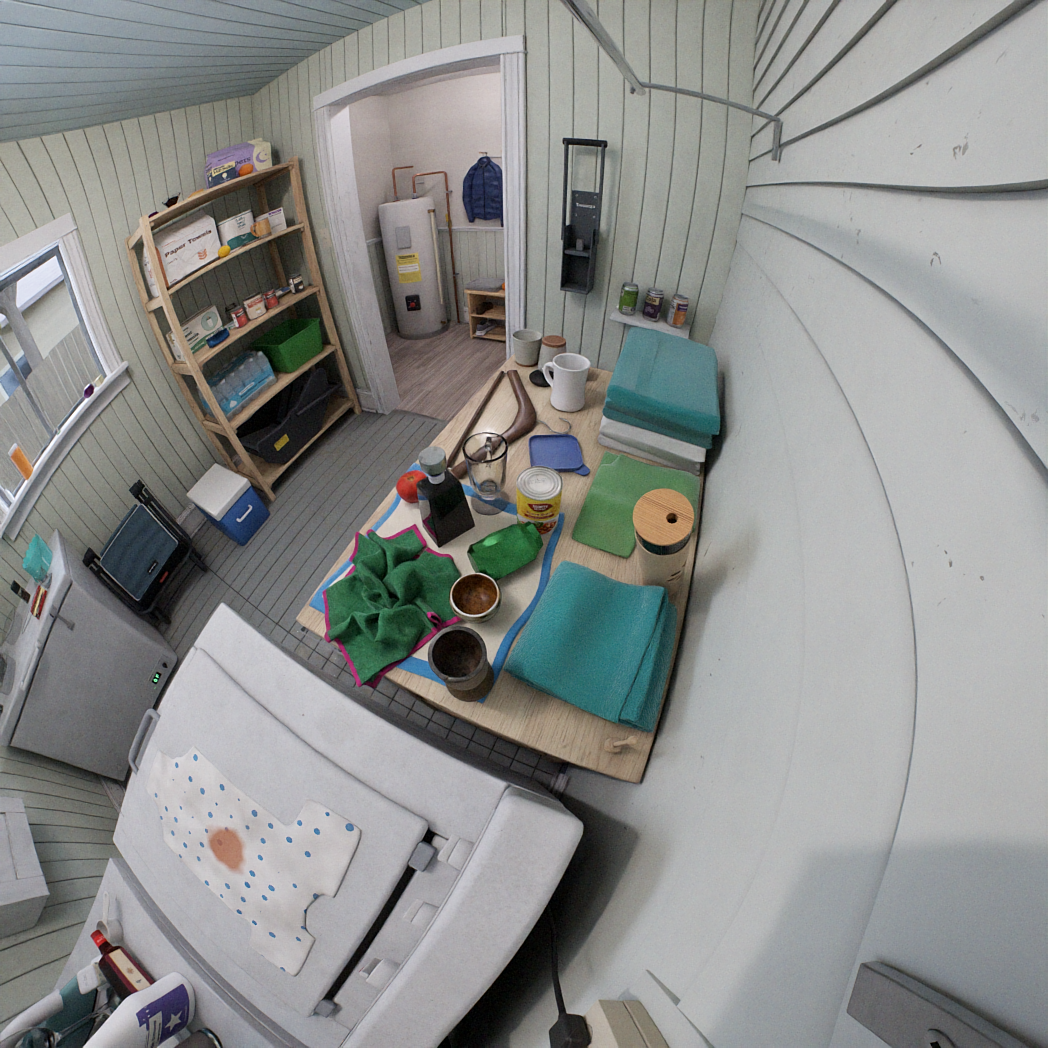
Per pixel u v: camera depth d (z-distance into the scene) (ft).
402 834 1.108
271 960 0.486
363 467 6.740
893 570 0.461
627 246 3.526
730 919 0.347
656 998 0.238
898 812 0.181
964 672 0.181
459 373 8.726
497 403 2.938
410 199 7.114
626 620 1.638
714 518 1.991
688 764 1.043
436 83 4.427
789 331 1.280
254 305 4.442
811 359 1.029
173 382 4.425
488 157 6.195
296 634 4.708
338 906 0.843
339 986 0.570
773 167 1.262
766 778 0.605
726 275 3.251
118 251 1.988
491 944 0.573
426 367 8.985
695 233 3.039
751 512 1.373
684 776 1.021
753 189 1.996
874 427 0.584
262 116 2.374
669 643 1.568
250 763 1.211
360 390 7.505
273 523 5.946
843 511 0.700
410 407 7.880
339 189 3.890
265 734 1.310
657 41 1.003
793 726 0.618
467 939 0.584
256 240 3.996
